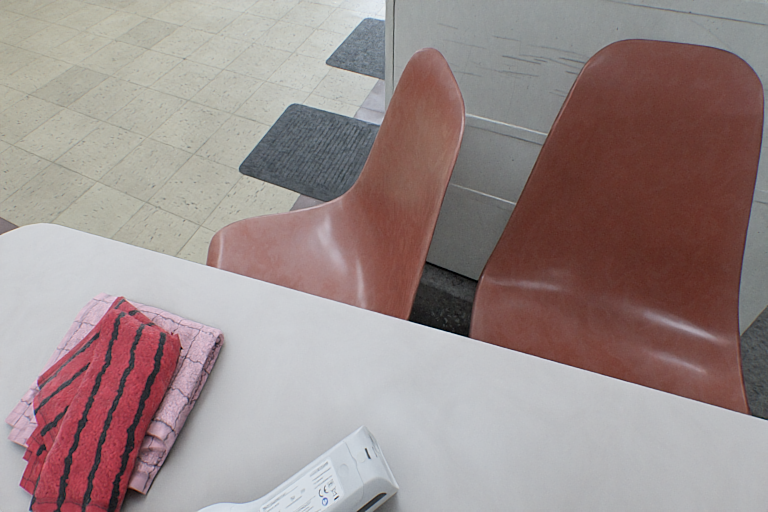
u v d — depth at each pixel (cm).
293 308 45.4
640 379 73.2
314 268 90.0
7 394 40.4
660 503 33.3
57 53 257.1
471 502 33.7
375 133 196.7
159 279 48.3
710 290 71.3
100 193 177.7
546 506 33.4
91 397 34.8
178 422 36.6
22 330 44.7
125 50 256.8
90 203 174.1
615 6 68.7
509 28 77.6
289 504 29.6
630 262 76.6
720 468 34.7
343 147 190.7
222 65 241.8
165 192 176.8
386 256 82.3
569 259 79.4
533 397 38.7
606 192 72.6
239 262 88.6
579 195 73.7
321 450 36.5
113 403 34.7
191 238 160.4
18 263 50.5
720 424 36.8
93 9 296.5
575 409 37.9
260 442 37.0
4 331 44.7
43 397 36.2
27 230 53.8
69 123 210.4
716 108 62.2
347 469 30.8
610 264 77.9
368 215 89.3
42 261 50.5
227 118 208.9
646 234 73.7
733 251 67.5
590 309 79.7
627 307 78.2
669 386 71.6
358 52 244.8
